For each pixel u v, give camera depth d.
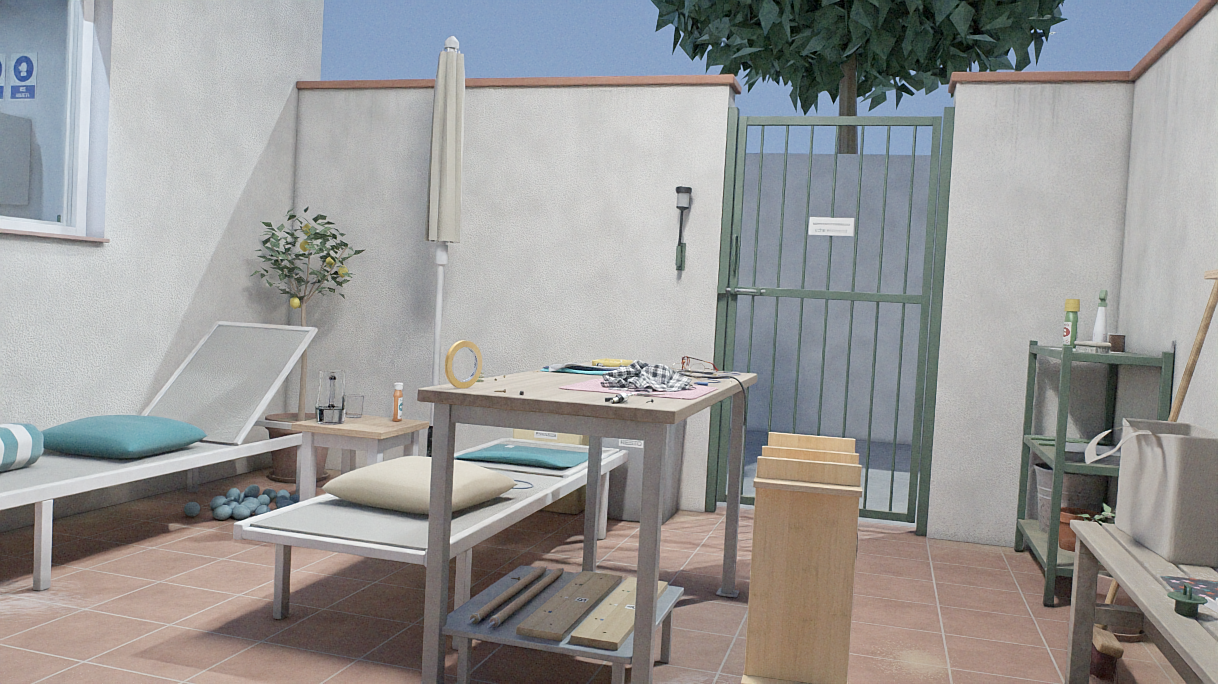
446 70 4.399
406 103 4.867
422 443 4.884
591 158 4.599
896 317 7.267
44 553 2.866
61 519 3.704
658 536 2.038
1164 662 2.776
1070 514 3.473
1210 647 1.568
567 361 4.656
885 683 2.515
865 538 4.139
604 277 4.594
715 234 4.440
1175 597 1.743
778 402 7.531
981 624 3.045
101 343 3.877
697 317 4.472
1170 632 1.642
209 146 4.417
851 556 1.701
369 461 3.695
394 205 4.899
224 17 4.456
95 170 3.859
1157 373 3.340
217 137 4.465
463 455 3.690
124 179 3.939
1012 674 2.624
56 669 2.309
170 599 2.864
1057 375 4.044
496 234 4.745
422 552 2.412
